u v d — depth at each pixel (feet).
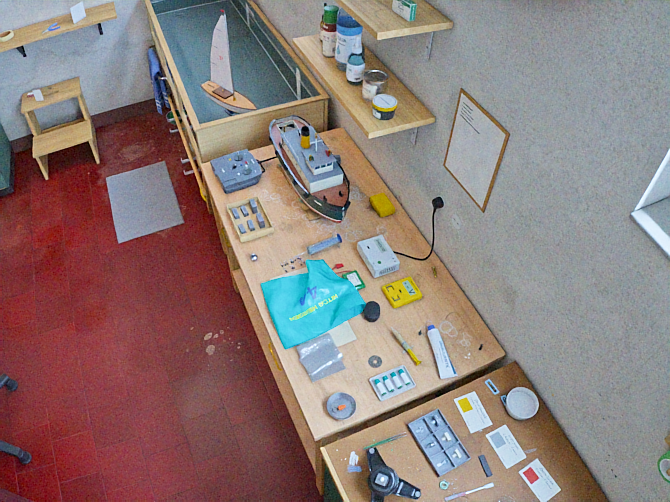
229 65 6.670
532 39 3.249
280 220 5.853
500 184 4.151
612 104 2.810
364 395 4.524
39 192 9.807
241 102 7.034
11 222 9.258
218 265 8.730
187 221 9.364
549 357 4.186
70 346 7.598
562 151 3.353
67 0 8.809
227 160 6.303
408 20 3.932
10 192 9.778
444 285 5.327
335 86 5.027
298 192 5.732
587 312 3.583
